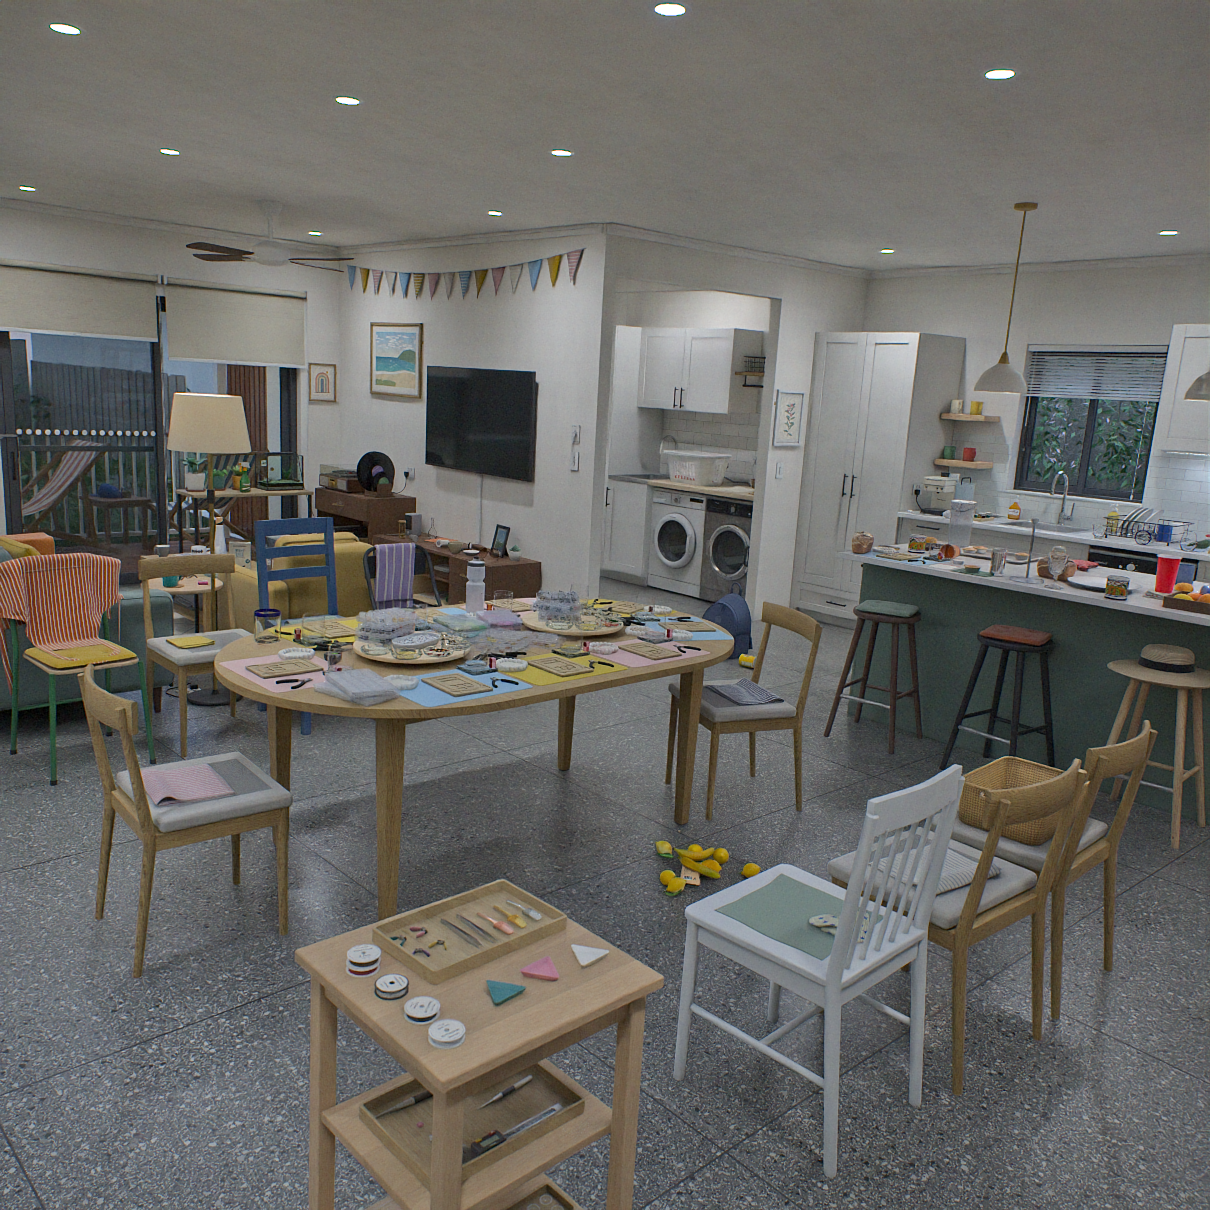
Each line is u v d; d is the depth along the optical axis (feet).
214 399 16.724
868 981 8.106
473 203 19.547
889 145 13.276
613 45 9.906
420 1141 6.027
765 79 10.723
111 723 9.627
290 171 17.467
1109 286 22.843
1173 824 14.245
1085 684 16.147
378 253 27.081
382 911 11.037
